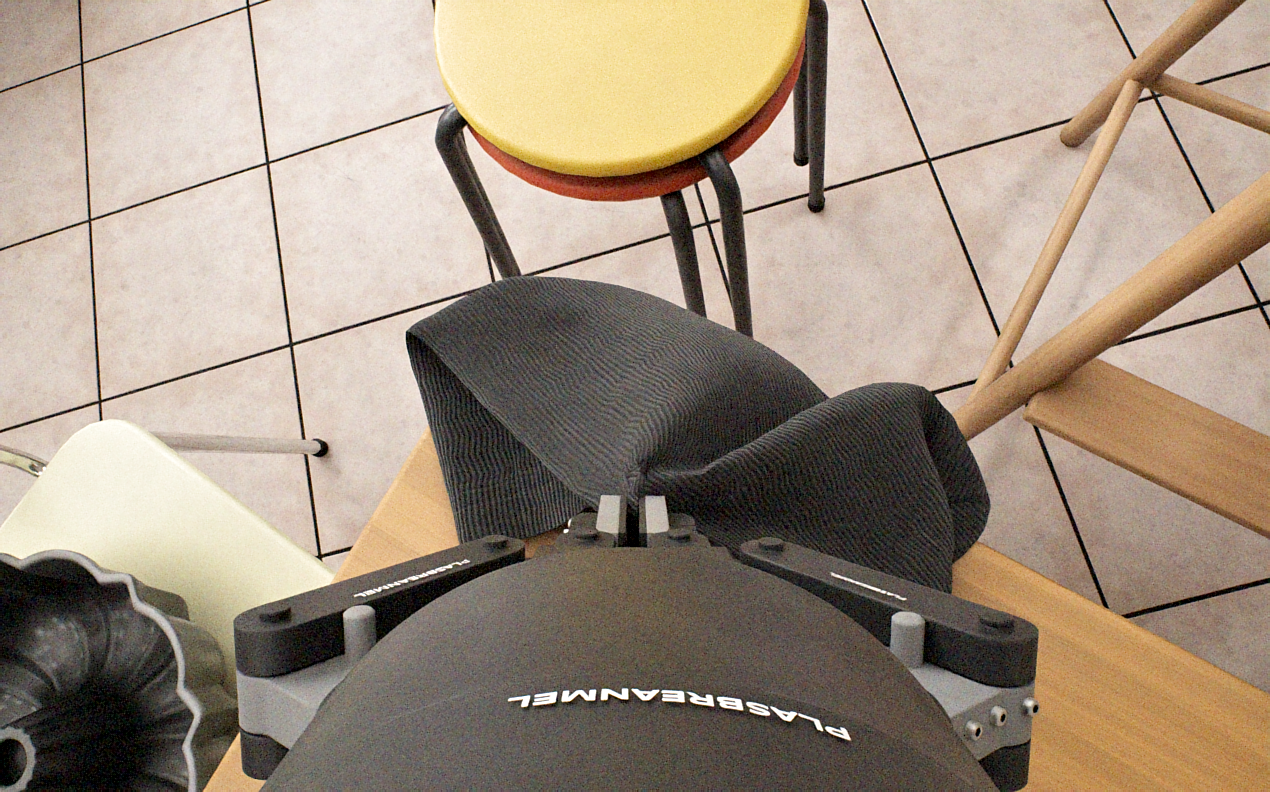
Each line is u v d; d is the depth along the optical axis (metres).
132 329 1.216
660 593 0.070
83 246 1.268
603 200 0.661
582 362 0.289
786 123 1.138
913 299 1.048
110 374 1.202
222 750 0.535
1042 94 1.092
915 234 1.070
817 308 1.065
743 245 0.712
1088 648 0.260
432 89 1.241
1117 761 0.251
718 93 0.612
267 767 0.126
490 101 0.640
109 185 1.290
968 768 0.059
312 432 1.129
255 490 1.120
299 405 1.144
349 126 1.248
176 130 1.297
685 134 0.607
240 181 1.253
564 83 0.636
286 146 1.256
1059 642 0.262
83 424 1.188
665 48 0.631
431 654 0.065
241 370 1.170
